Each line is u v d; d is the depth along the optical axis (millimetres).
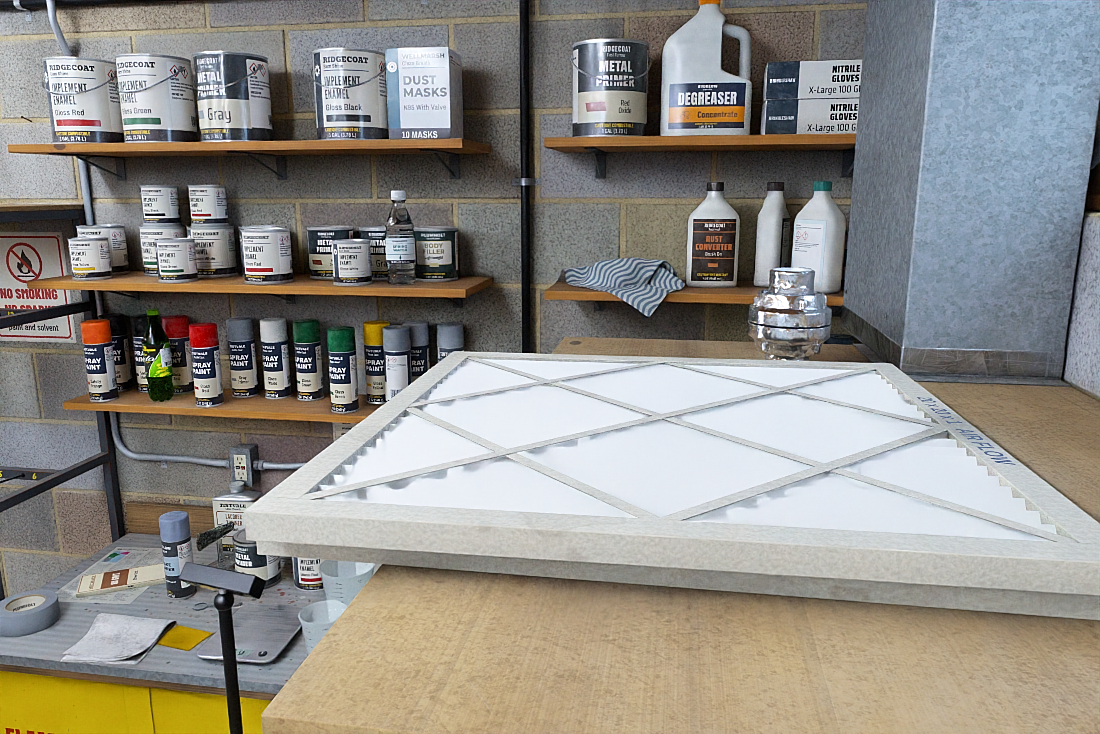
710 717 353
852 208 1304
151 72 1805
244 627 1760
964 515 490
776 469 565
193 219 1949
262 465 2159
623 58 1633
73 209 2076
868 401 747
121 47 2010
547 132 1879
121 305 2163
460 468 576
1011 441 737
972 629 423
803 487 541
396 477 539
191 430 2213
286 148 1725
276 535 483
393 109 1736
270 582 1974
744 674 384
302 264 2056
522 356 928
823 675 383
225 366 2151
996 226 939
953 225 947
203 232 1936
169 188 1973
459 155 1926
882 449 596
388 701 364
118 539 2248
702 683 377
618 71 1637
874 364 883
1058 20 884
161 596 1932
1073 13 881
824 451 599
